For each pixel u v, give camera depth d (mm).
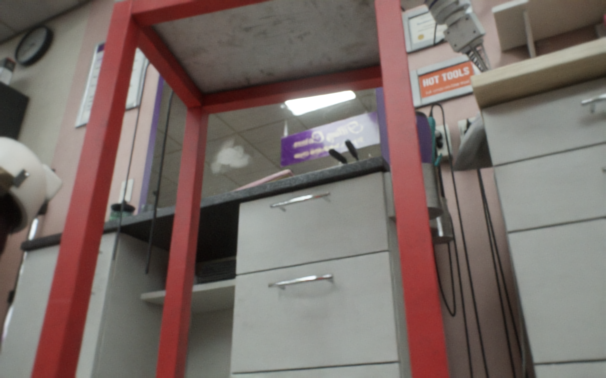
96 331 1406
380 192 1185
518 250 889
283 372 1109
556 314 822
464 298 1409
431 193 1186
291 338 1134
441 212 1203
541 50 1616
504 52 1674
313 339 1109
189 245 918
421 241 530
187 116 1050
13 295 1904
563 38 1599
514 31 1592
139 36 860
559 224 882
